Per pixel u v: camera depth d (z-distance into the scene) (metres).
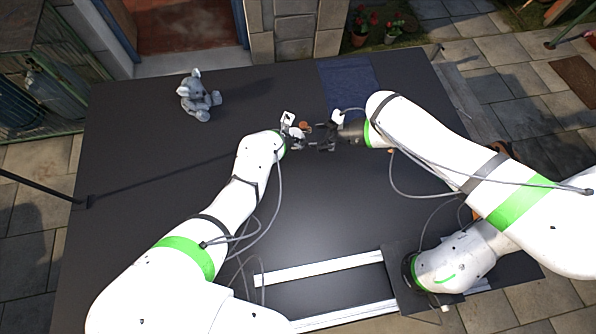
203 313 0.335
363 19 2.330
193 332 0.321
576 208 0.414
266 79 1.396
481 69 2.500
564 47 2.672
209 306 0.344
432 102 1.371
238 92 1.353
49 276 1.626
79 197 1.080
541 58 2.593
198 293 0.358
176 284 0.363
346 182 1.164
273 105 1.326
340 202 1.124
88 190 1.106
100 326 0.322
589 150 2.159
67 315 0.915
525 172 0.464
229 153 1.203
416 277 0.881
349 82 1.403
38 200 1.820
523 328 1.600
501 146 1.531
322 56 2.466
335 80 1.406
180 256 0.414
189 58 2.424
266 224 1.073
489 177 0.480
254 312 0.363
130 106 1.292
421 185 1.171
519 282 1.015
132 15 2.638
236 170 0.717
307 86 1.386
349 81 1.406
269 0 1.908
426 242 1.020
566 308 1.655
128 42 2.188
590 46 2.693
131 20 2.448
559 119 2.283
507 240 0.718
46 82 1.725
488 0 2.953
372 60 1.483
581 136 2.217
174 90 1.343
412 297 0.937
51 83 1.736
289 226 1.073
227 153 1.203
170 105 1.303
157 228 1.051
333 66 1.448
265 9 1.962
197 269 0.421
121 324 0.321
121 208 1.079
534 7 2.930
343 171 1.186
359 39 2.460
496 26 2.777
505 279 1.018
